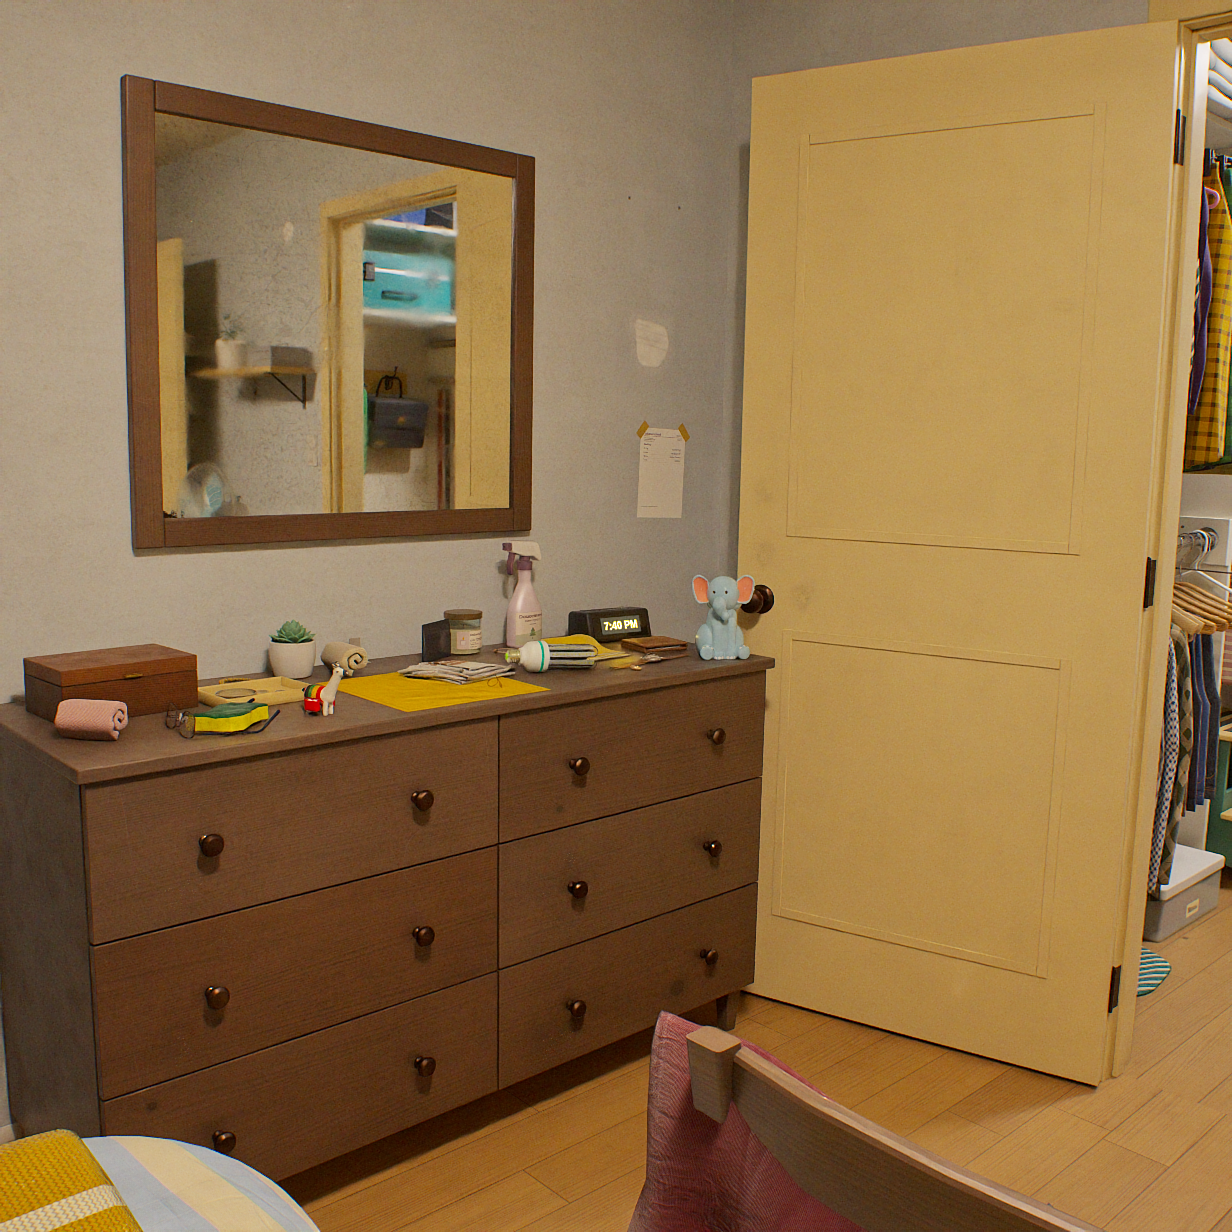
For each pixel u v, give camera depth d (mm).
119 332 2030
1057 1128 2261
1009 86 2274
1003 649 2401
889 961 2604
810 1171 714
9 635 1967
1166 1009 2754
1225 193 2832
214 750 1712
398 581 2461
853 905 2635
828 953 2679
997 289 2330
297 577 2308
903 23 2568
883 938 2602
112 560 2068
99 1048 1659
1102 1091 2394
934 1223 649
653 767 2332
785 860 2712
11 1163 973
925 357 2420
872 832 2593
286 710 1955
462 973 2076
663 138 2801
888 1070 2474
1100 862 2344
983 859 2469
